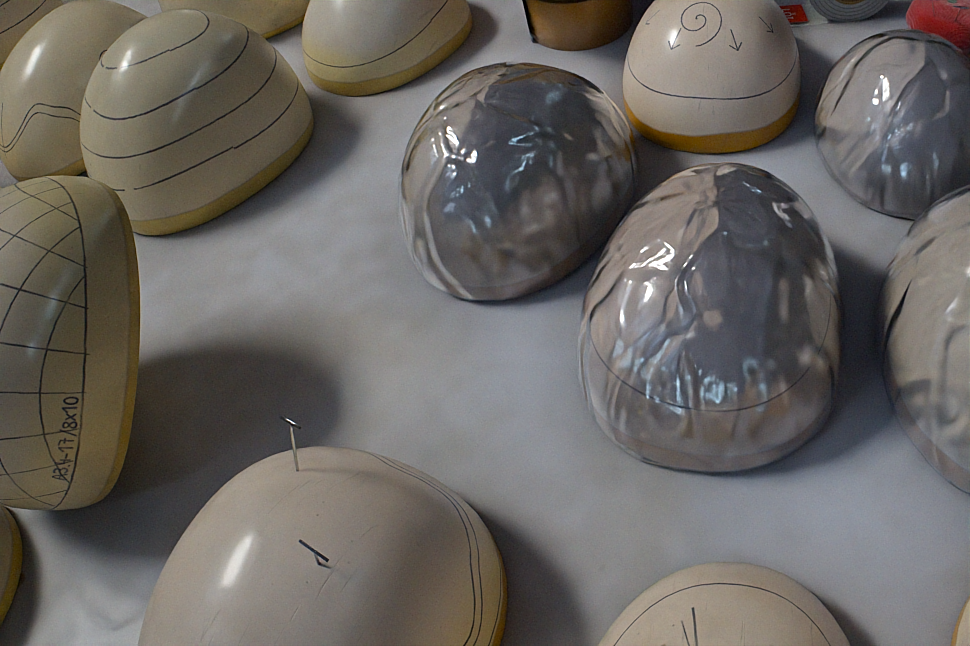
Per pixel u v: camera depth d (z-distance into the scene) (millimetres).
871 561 385
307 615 268
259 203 542
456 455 417
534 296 492
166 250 509
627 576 377
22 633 327
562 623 360
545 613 363
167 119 476
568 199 476
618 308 393
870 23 710
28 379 306
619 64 658
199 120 491
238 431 419
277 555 274
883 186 532
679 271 388
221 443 413
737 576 343
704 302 382
